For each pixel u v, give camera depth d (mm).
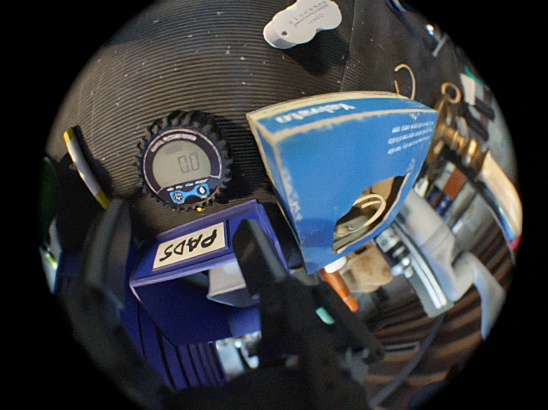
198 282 214
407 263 226
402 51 60
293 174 68
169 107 70
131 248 125
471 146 83
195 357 166
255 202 165
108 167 67
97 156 53
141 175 68
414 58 63
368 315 4329
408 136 76
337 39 61
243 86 82
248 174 141
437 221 196
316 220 105
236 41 52
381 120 60
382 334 2549
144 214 118
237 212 164
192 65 55
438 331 792
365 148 72
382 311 4431
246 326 280
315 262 185
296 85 93
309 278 405
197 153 79
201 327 179
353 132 62
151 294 116
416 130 74
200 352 199
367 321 4202
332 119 57
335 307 54
